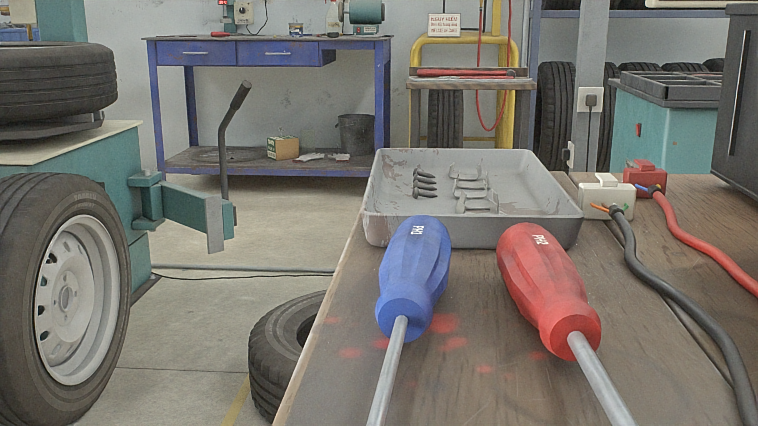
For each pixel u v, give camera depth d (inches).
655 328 11.94
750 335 11.68
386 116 172.20
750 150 19.11
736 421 9.22
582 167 99.35
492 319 12.29
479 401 9.70
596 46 94.84
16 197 62.20
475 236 15.66
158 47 149.21
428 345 11.33
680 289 13.61
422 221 14.05
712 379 10.28
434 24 136.31
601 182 17.95
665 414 9.38
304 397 9.79
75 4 95.79
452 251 15.78
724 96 20.94
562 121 142.27
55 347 74.30
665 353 11.06
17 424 63.53
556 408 9.53
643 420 9.25
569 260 11.87
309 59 147.28
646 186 20.14
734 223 17.86
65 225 65.87
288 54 146.25
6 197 62.20
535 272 11.49
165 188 99.92
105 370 74.17
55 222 63.62
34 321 61.46
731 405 9.60
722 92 21.09
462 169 22.88
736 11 19.84
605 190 17.90
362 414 9.37
